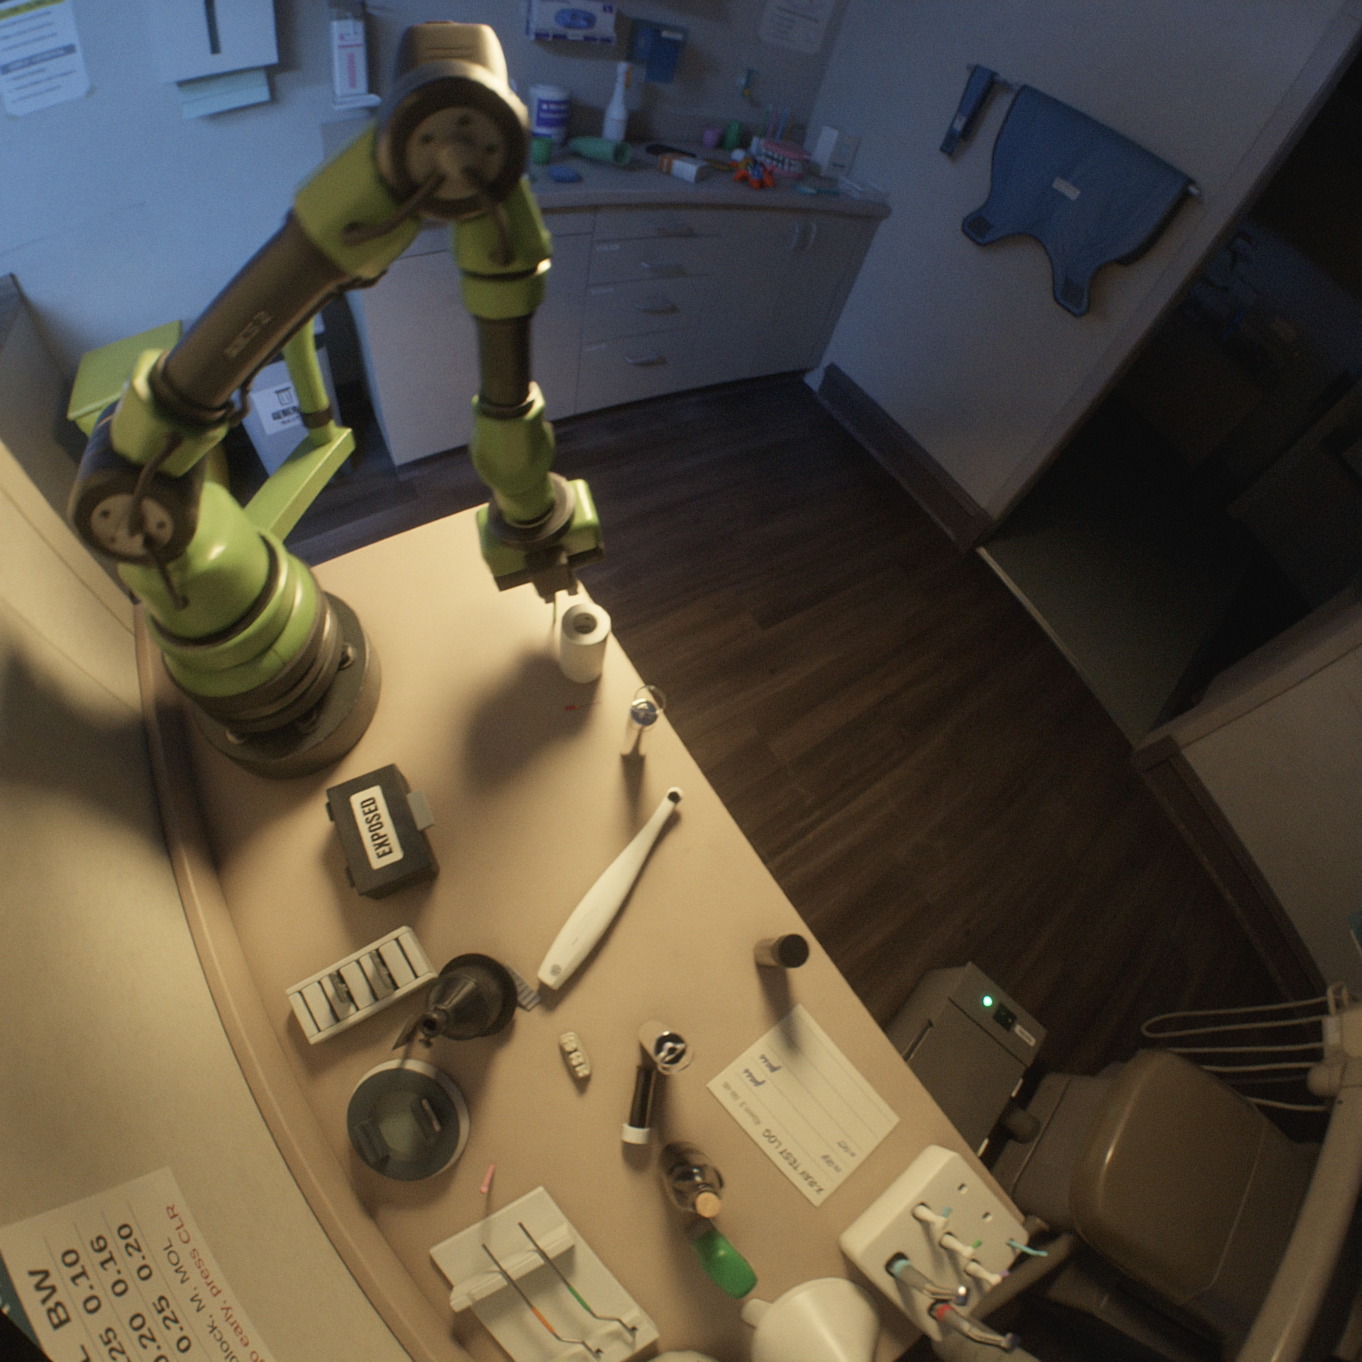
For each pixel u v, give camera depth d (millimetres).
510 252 232
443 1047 354
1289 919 1405
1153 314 1252
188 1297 107
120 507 210
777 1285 302
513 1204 298
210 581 278
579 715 531
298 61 850
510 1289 259
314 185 171
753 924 468
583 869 459
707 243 1550
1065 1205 779
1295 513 2771
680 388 2038
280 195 1097
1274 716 1349
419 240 1071
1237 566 2939
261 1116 254
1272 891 1451
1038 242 1430
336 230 183
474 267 236
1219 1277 502
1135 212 1092
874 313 2048
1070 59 1052
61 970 163
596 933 418
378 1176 286
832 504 2085
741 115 1682
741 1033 415
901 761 1588
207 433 225
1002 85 1240
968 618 1960
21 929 149
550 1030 383
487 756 487
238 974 315
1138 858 1604
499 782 478
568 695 538
